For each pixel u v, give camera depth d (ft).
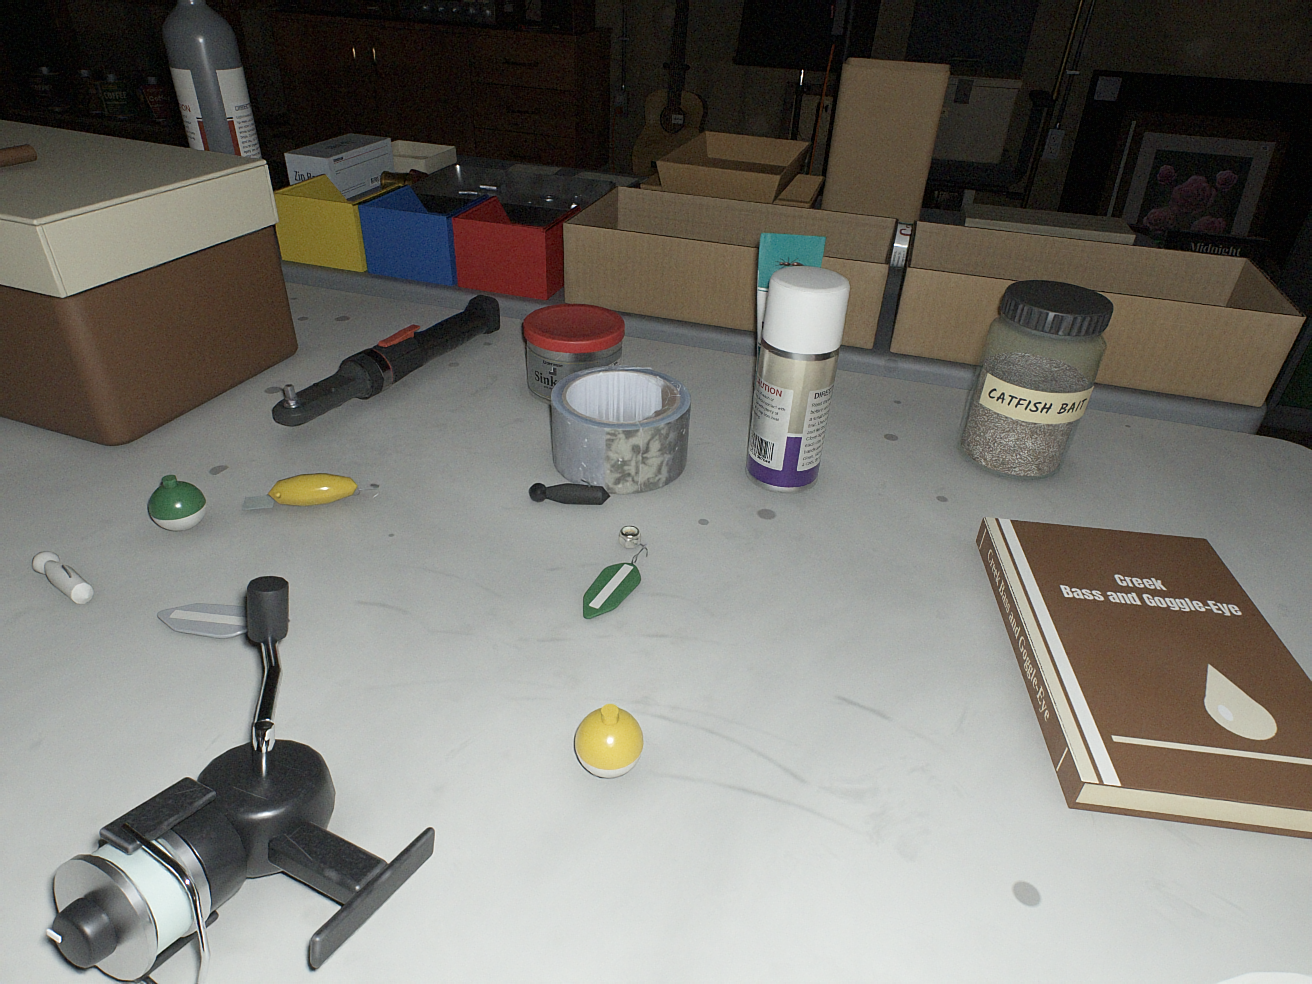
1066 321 1.852
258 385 2.328
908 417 2.328
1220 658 1.475
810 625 1.599
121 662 1.450
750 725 1.389
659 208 3.215
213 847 1.006
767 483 1.979
